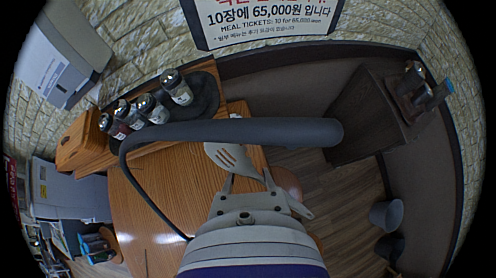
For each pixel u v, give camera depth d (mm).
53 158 355
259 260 51
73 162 225
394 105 382
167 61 310
